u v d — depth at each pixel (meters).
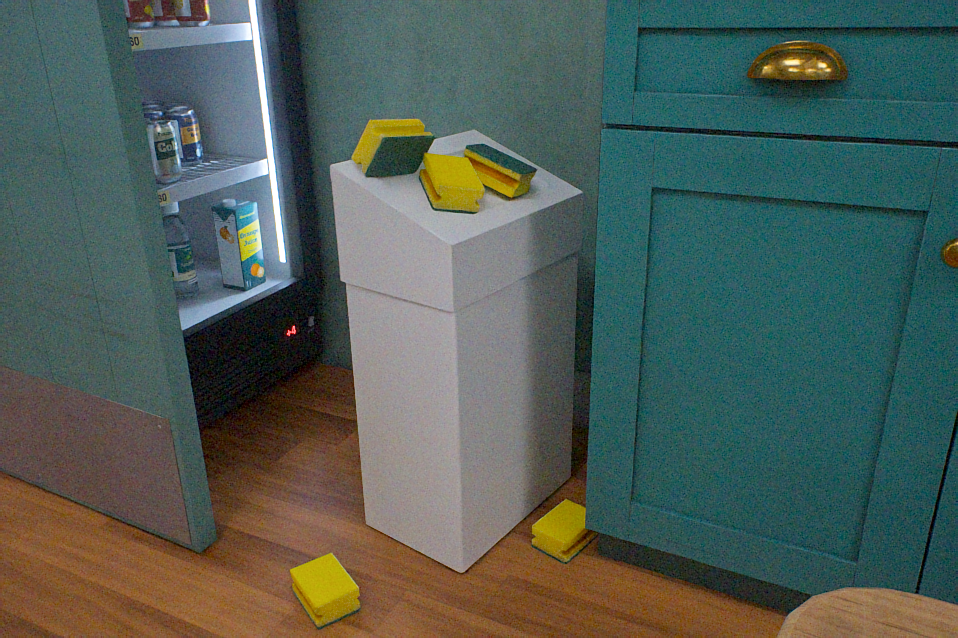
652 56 0.977
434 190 1.174
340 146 1.764
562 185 1.325
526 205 1.231
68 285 1.266
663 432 1.152
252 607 1.242
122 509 1.420
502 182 1.224
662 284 1.074
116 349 1.264
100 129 1.102
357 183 1.150
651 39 0.971
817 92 0.910
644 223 1.047
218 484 1.547
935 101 0.863
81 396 1.358
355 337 1.268
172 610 1.241
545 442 1.421
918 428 0.981
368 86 1.678
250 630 1.199
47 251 1.262
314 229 1.843
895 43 0.861
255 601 1.254
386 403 1.273
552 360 1.375
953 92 0.853
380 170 1.174
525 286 1.252
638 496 1.210
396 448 1.293
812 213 0.957
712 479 1.142
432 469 1.254
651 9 0.952
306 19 1.690
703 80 0.960
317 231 1.854
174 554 1.362
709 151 0.978
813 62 0.875
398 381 1.238
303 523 1.430
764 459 1.095
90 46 1.055
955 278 0.906
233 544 1.381
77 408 1.377
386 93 1.664
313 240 1.846
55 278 1.277
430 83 1.610
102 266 1.207
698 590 1.257
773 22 0.899
